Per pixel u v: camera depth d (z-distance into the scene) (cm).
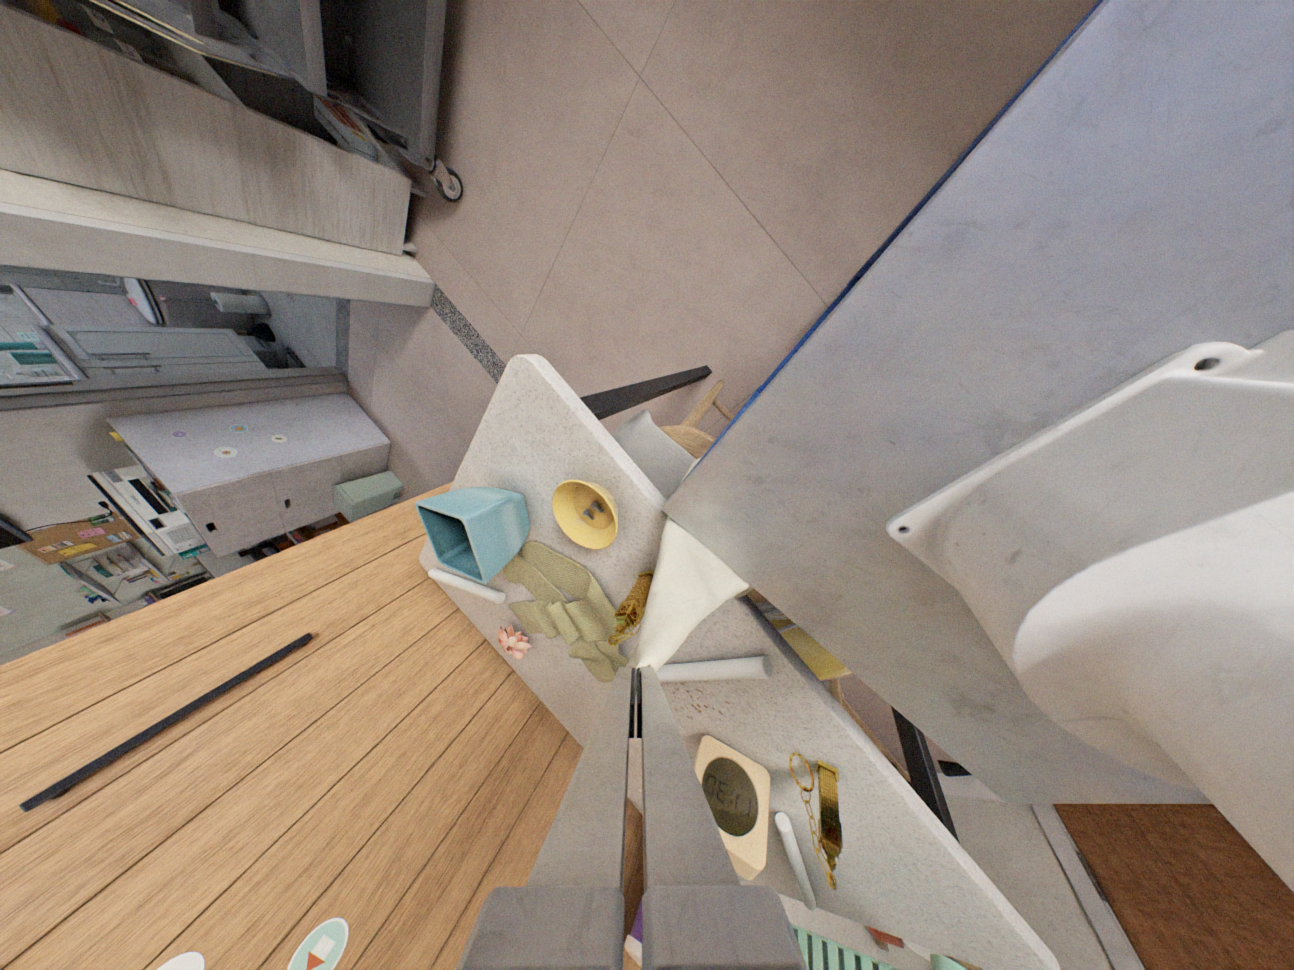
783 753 34.6
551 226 95.9
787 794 37.6
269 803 40.1
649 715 10.3
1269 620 7.5
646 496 28.2
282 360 228.4
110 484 138.5
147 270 74.6
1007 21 49.1
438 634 60.9
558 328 110.0
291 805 41.1
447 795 50.4
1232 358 10.6
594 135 80.8
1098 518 9.9
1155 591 8.9
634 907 58.1
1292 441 7.8
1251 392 9.0
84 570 267.0
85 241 66.0
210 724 40.4
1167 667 8.6
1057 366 12.7
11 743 32.6
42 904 29.9
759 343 83.4
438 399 160.3
